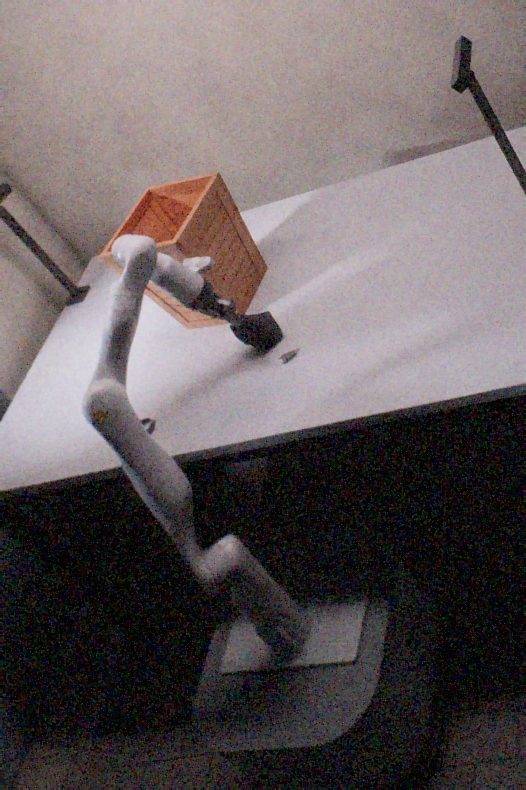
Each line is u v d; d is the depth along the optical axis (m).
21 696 2.674
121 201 3.009
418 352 2.074
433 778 2.131
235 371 2.298
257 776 2.129
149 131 2.847
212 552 2.044
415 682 2.168
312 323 2.310
